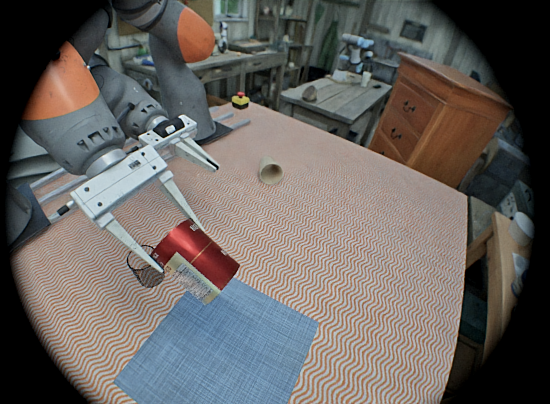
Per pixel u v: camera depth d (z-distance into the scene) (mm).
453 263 660
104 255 554
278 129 1144
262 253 616
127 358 404
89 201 276
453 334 500
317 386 412
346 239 684
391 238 707
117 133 302
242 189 792
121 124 478
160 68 774
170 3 563
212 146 965
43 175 1552
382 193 867
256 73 3343
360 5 3473
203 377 401
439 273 629
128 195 319
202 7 2177
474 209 1306
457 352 1042
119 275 523
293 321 497
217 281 320
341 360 449
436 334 500
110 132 288
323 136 1146
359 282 585
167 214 675
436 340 489
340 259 630
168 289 517
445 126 963
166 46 700
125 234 303
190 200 726
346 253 647
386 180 933
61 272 502
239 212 713
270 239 652
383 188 891
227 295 523
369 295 562
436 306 553
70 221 611
